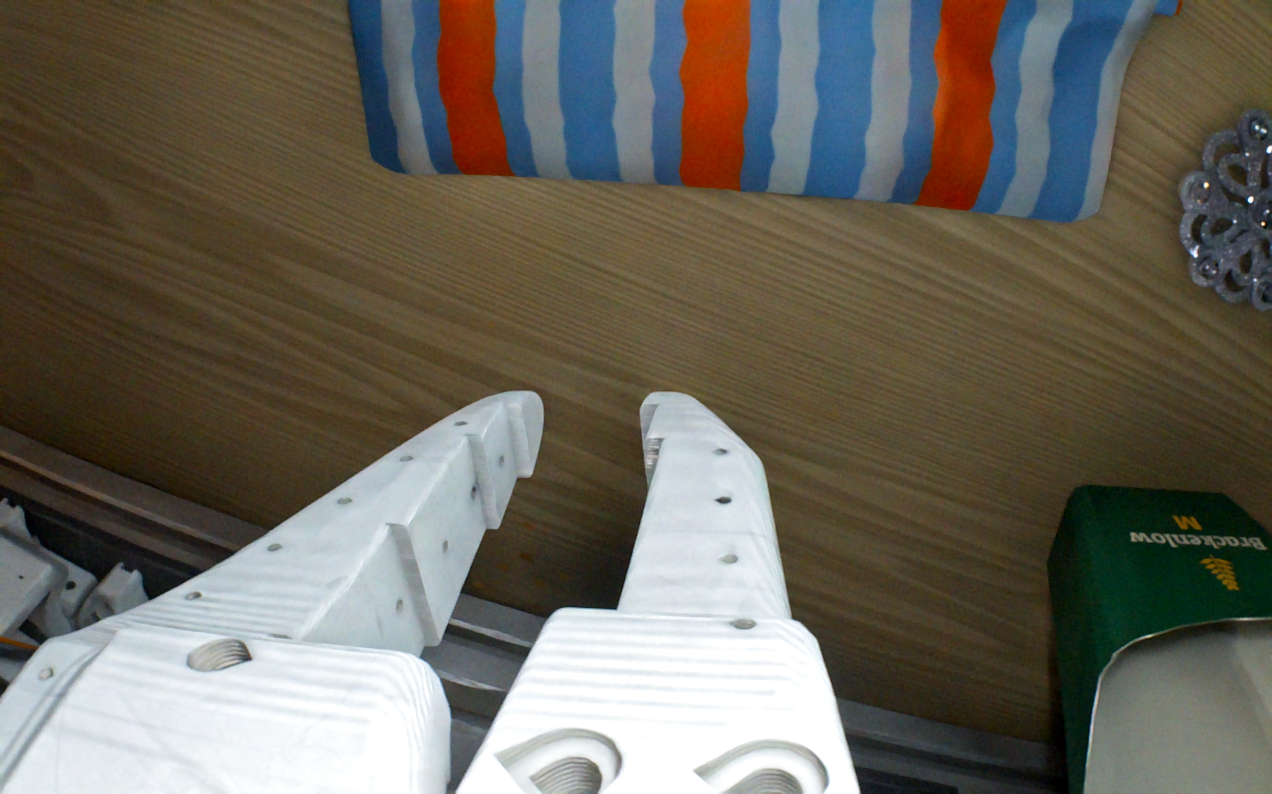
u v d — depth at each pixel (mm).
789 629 51
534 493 276
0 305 271
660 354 244
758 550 76
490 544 290
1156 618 183
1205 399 226
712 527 79
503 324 247
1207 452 234
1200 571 200
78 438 297
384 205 233
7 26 214
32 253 257
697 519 81
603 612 54
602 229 228
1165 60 182
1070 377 229
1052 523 255
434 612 89
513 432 111
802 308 231
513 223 230
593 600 297
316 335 257
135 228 247
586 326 243
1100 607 194
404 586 86
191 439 287
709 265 229
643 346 244
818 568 276
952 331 228
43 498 277
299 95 219
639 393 252
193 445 288
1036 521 255
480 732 282
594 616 53
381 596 80
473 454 101
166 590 262
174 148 231
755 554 75
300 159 228
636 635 51
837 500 261
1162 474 240
